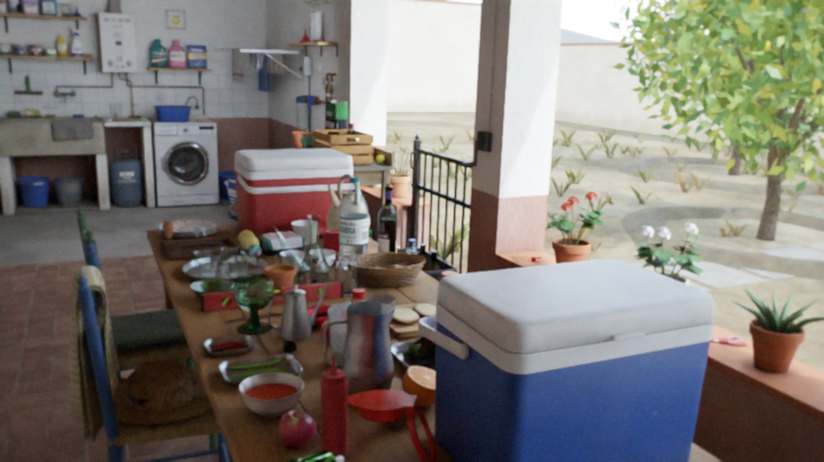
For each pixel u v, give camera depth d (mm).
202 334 1993
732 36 5365
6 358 3558
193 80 7578
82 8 6989
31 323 4025
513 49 3486
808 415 2134
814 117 6352
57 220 6486
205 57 7432
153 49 7184
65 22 6955
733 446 2399
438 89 22081
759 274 5525
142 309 4307
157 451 2775
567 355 1207
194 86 7581
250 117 7919
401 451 1427
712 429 2478
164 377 2182
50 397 3175
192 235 2989
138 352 2613
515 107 3567
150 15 7258
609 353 1247
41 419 2982
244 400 1517
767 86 6086
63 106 7117
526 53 3522
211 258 2677
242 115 7878
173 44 7413
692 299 1321
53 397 3176
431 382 1596
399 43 21201
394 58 21244
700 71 6009
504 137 3581
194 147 7118
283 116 7414
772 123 6042
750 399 2323
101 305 2052
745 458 2357
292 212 3060
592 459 1298
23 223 6331
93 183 7399
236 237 3056
